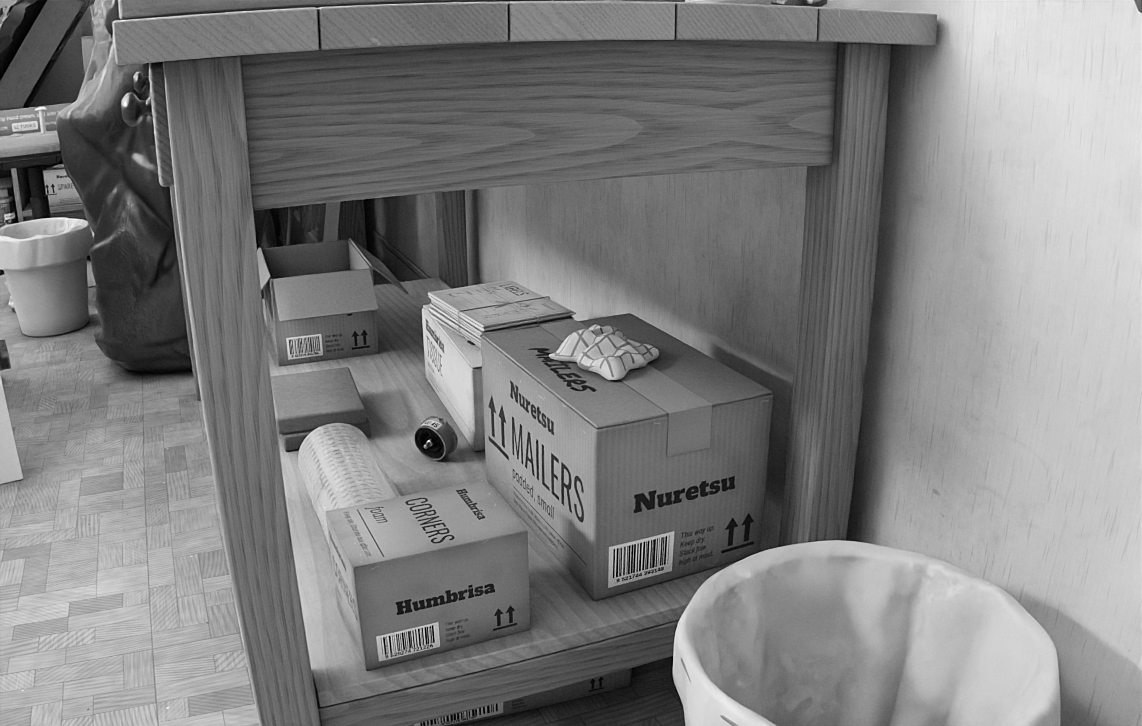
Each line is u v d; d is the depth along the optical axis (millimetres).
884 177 898
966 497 853
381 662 851
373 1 634
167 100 614
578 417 918
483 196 2025
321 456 1272
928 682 767
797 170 1025
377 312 1881
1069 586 747
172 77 608
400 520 887
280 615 764
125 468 1662
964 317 827
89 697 1071
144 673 1121
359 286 1579
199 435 1799
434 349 1449
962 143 796
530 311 1344
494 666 881
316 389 1362
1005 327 783
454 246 2074
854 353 909
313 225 2523
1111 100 646
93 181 1939
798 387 947
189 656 1158
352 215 3027
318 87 659
